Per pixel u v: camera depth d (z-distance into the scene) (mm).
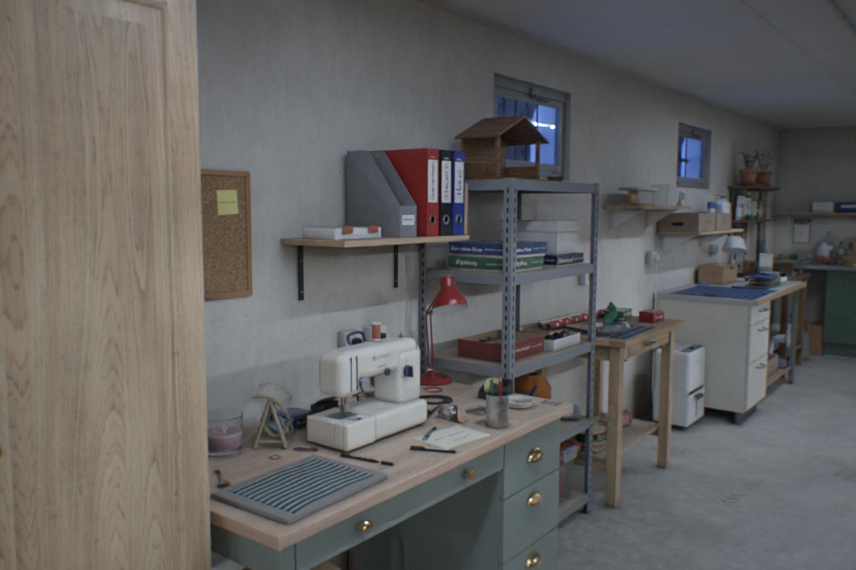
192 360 1601
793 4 3064
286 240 2516
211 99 2284
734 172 6773
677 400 4912
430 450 2174
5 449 1306
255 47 2404
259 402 2513
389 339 2396
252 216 2438
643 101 4982
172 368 1571
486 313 3605
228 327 2390
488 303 3613
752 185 6570
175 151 1535
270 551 1674
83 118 1379
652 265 5305
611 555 3168
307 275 2650
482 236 3533
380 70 2887
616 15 3251
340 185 2753
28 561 1355
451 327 3378
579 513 3601
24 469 1339
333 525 1790
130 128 1454
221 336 2371
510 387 2837
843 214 7510
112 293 1447
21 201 1301
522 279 2960
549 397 3604
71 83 1357
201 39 2242
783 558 3147
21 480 1337
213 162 2305
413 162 2709
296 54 2543
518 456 2485
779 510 3646
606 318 3880
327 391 2191
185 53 1539
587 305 4497
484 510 2475
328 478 1919
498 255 2970
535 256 3126
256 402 2502
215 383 2364
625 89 4736
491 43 3488
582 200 4352
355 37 2766
